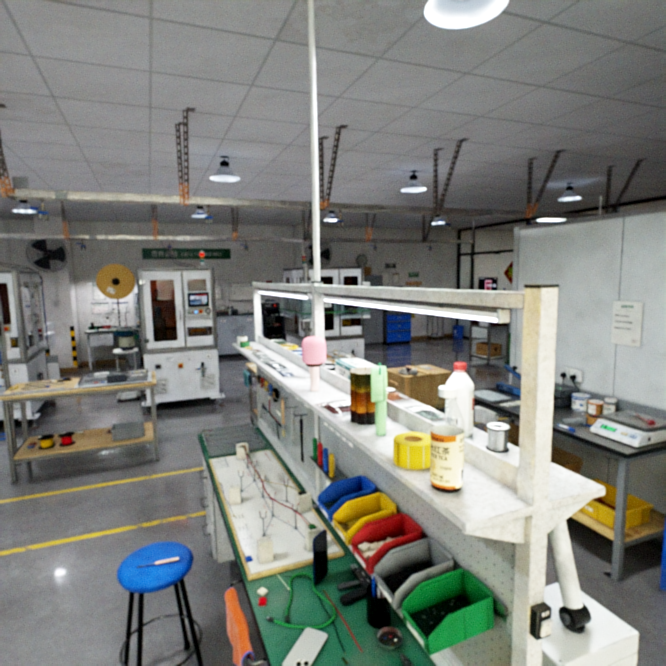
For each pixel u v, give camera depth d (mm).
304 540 1727
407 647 1241
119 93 3040
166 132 3867
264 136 4028
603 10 2178
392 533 1294
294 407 2241
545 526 857
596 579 2692
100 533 3280
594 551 2961
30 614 2496
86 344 9699
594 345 3341
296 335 7364
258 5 2085
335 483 1514
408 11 2155
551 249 3641
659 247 2873
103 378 4547
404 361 9555
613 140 4357
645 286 2970
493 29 2329
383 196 7225
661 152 4836
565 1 2099
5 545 3154
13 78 2786
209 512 2726
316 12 2149
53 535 3267
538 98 3266
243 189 6433
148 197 3637
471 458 1021
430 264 12617
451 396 876
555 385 3503
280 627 1321
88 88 2952
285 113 3471
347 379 1748
